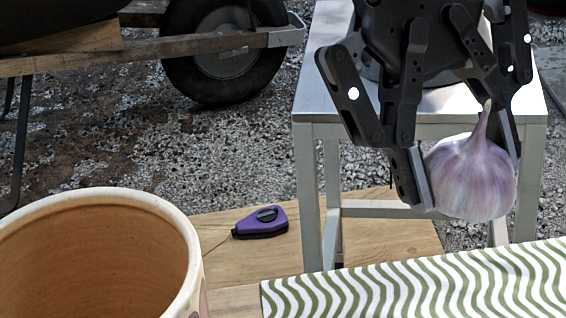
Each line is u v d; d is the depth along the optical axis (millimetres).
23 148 2092
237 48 2314
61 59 2071
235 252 1925
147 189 2160
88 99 2572
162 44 2194
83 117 2486
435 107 1168
